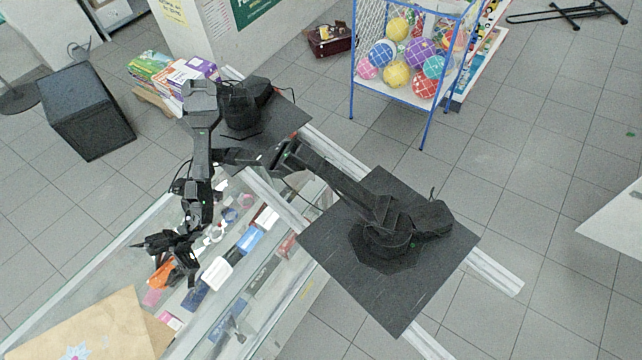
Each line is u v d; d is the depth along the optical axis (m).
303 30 3.239
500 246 2.030
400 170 2.395
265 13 2.939
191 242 0.896
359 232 0.989
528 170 2.332
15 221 2.336
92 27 3.412
